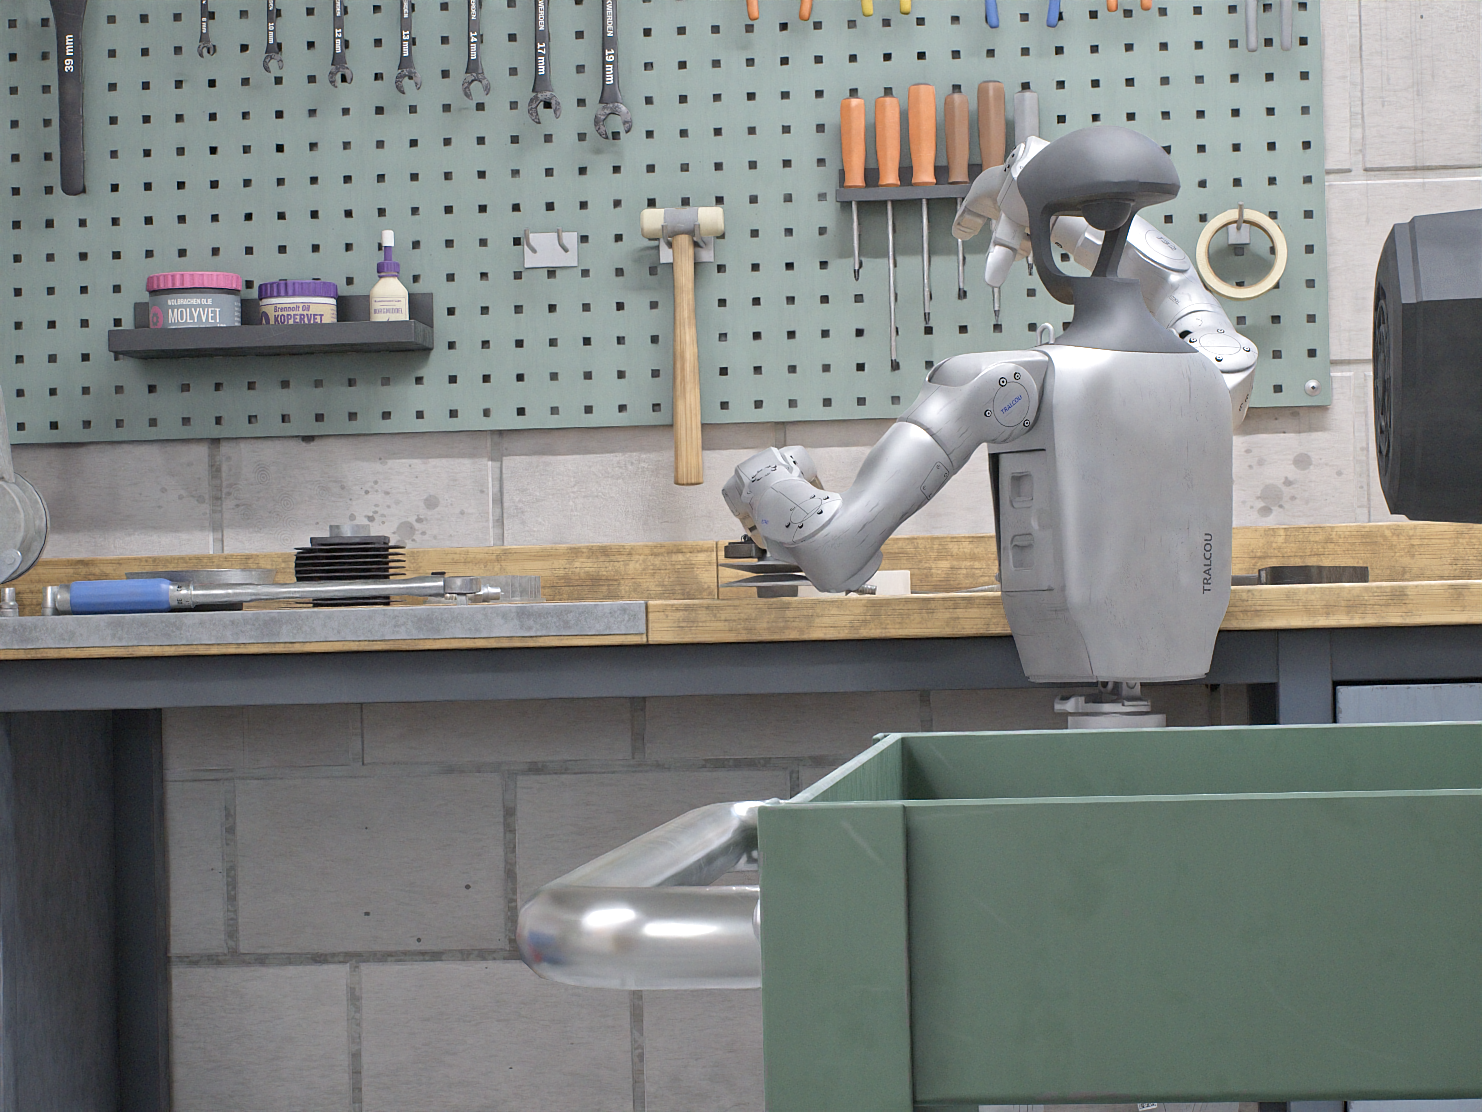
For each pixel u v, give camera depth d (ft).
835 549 9.860
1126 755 3.824
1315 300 13.020
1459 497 5.486
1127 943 2.395
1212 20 13.068
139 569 13.400
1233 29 13.061
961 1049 2.404
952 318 13.136
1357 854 2.382
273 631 11.078
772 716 13.247
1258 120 13.048
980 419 10.000
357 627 11.055
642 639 10.982
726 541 13.206
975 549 13.123
